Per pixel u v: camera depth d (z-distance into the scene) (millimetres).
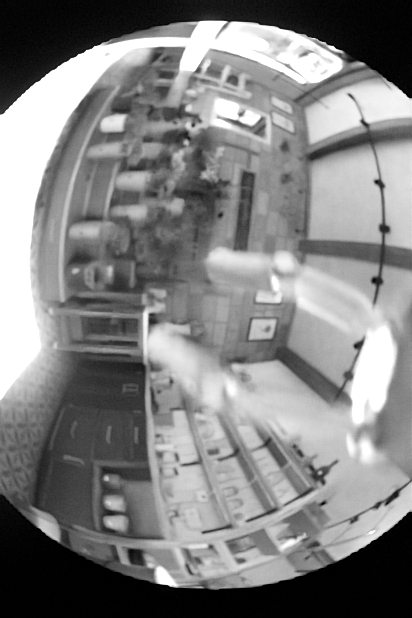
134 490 669
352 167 1349
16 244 98
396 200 931
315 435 1317
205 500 686
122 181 1120
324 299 59
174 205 1504
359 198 1413
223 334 2406
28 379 626
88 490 392
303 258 2471
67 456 521
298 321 2611
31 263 712
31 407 570
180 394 1830
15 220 85
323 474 720
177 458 953
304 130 1817
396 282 1131
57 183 697
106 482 540
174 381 2036
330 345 1983
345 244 1587
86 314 1036
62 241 844
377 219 1248
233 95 1356
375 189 1151
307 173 1902
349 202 1574
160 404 1624
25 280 126
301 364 2289
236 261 81
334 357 1895
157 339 72
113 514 400
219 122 1508
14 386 465
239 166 1812
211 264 88
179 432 1321
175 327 1385
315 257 2273
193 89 1186
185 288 2079
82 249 1135
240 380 1858
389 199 1016
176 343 69
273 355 2821
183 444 1198
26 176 73
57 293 930
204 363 60
